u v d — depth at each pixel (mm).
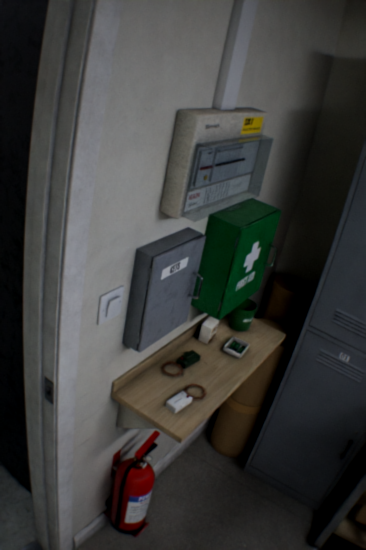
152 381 1481
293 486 2093
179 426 1330
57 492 1365
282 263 2317
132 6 815
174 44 974
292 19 1386
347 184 2009
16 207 1268
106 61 813
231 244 1454
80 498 1545
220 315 1559
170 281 1291
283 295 2121
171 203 1186
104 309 1178
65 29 768
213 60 1126
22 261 1324
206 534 1881
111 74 861
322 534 1828
